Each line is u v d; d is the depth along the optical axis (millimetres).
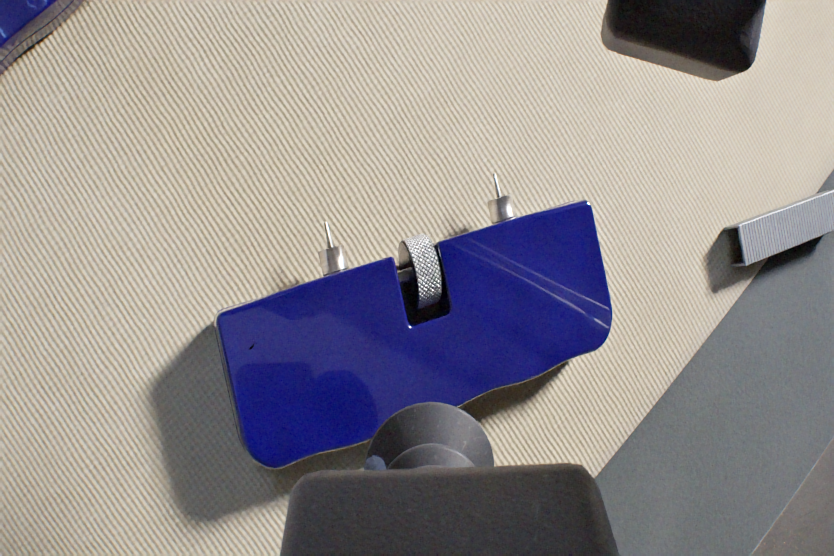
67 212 188
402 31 214
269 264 202
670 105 237
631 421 228
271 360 185
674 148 236
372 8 212
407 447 135
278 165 203
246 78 202
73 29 191
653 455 230
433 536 66
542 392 220
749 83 247
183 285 195
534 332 205
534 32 226
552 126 225
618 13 106
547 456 220
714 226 239
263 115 203
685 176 237
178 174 196
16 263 184
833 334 253
